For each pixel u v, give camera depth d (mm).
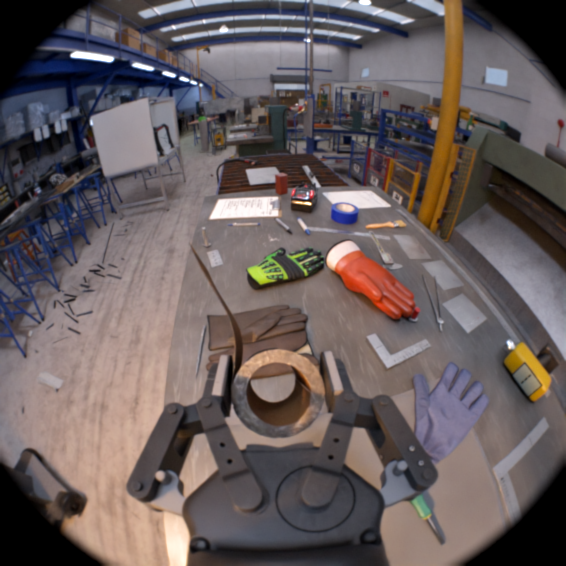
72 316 1709
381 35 9088
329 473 75
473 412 363
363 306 632
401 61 8958
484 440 320
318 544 50
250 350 508
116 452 950
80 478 748
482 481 251
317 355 525
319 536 54
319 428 397
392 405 110
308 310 626
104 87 3900
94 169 2856
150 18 5242
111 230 2889
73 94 3629
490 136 1480
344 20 7025
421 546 187
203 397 119
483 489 236
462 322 568
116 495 747
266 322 563
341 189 1272
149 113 2277
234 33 9891
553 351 392
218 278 723
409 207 2579
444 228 2233
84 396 1179
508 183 1772
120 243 2613
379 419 105
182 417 107
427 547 181
